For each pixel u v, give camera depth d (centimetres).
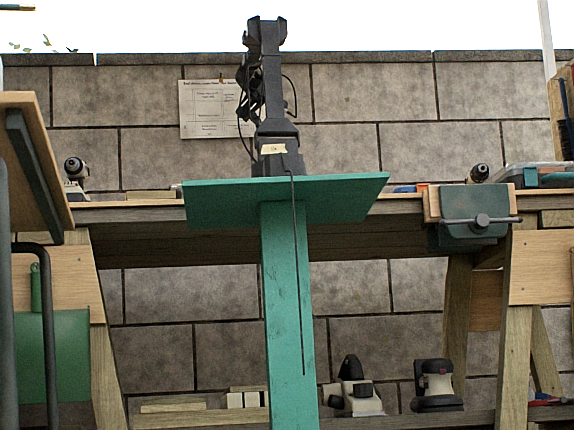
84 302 254.2
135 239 279.2
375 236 295.0
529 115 381.9
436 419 265.4
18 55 361.5
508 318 268.3
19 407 337.6
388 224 279.9
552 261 271.7
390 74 378.4
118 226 262.4
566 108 332.5
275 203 233.8
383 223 278.2
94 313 253.9
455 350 322.2
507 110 381.2
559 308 367.8
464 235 257.0
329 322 356.4
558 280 270.8
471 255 329.4
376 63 378.6
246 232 279.0
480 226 253.7
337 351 354.6
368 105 374.8
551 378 324.2
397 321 359.4
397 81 378.2
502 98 381.9
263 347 351.7
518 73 384.9
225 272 355.3
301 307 229.3
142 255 301.8
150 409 259.2
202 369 347.6
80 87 362.6
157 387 344.4
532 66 386.2
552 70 359.2
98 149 358.8
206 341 349.7
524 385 265.1
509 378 265.0
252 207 239.0
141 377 344.4
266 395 263.8
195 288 352.9
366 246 309.0
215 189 220.7
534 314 327.9
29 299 252.7
